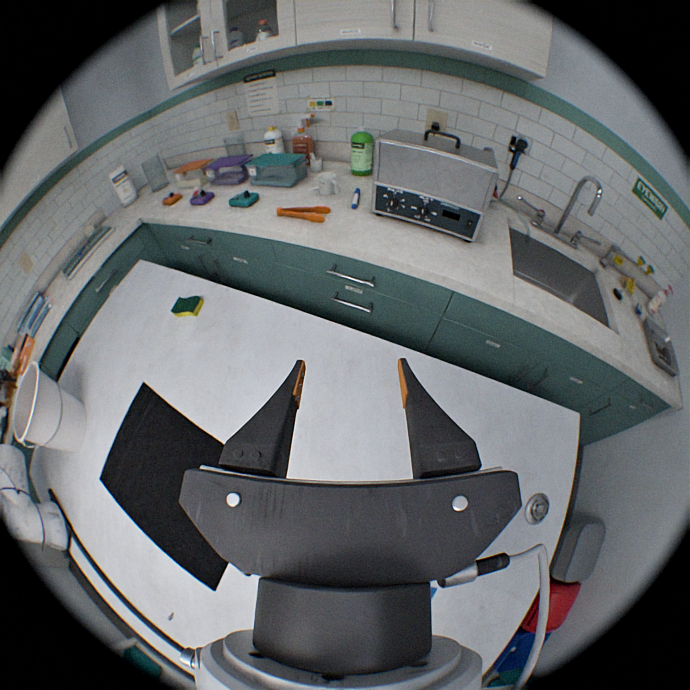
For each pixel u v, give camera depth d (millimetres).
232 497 75
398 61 498
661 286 531
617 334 508
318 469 516
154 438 528
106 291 877
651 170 245
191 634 232
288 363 647
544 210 750
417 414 115
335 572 56
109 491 423
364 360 649
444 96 572
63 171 501
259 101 784
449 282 604
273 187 860
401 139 513
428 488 77
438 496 74
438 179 540
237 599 333
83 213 815
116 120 637
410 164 536
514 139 587
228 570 375
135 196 1034
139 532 383
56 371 640
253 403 592
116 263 883
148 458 497
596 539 477
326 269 813
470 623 280
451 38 240
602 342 494
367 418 575
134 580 289
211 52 355
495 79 416
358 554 61
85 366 633
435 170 522
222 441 541
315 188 831
